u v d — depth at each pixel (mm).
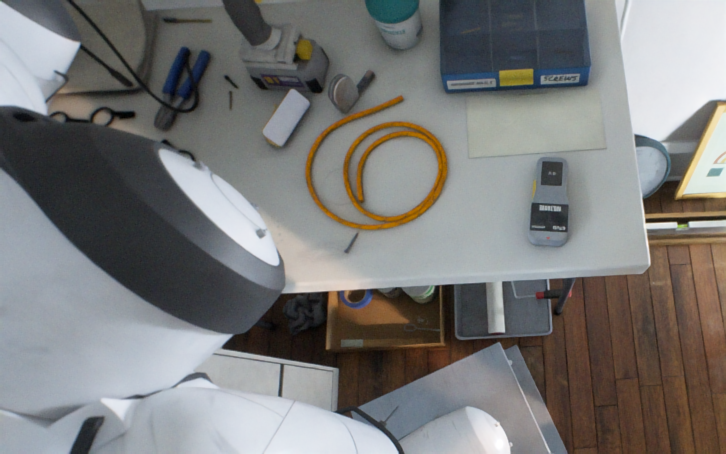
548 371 1330
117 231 143
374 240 643
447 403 770
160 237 150
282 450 195
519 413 764
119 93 709
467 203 655
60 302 141
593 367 1331
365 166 672
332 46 725
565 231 610
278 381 1002
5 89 192
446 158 667
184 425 168
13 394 144
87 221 140
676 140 1283
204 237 160
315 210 656
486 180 663
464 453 384
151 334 162
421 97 699
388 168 670
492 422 423
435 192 651
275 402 218
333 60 718
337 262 636
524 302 1337
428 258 635
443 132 684
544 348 1346
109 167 146
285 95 662
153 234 148
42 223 138
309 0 783
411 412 767
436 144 672
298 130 688
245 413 190
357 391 1323
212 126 692
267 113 696
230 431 177
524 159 671
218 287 168
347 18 738
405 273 630
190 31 736
